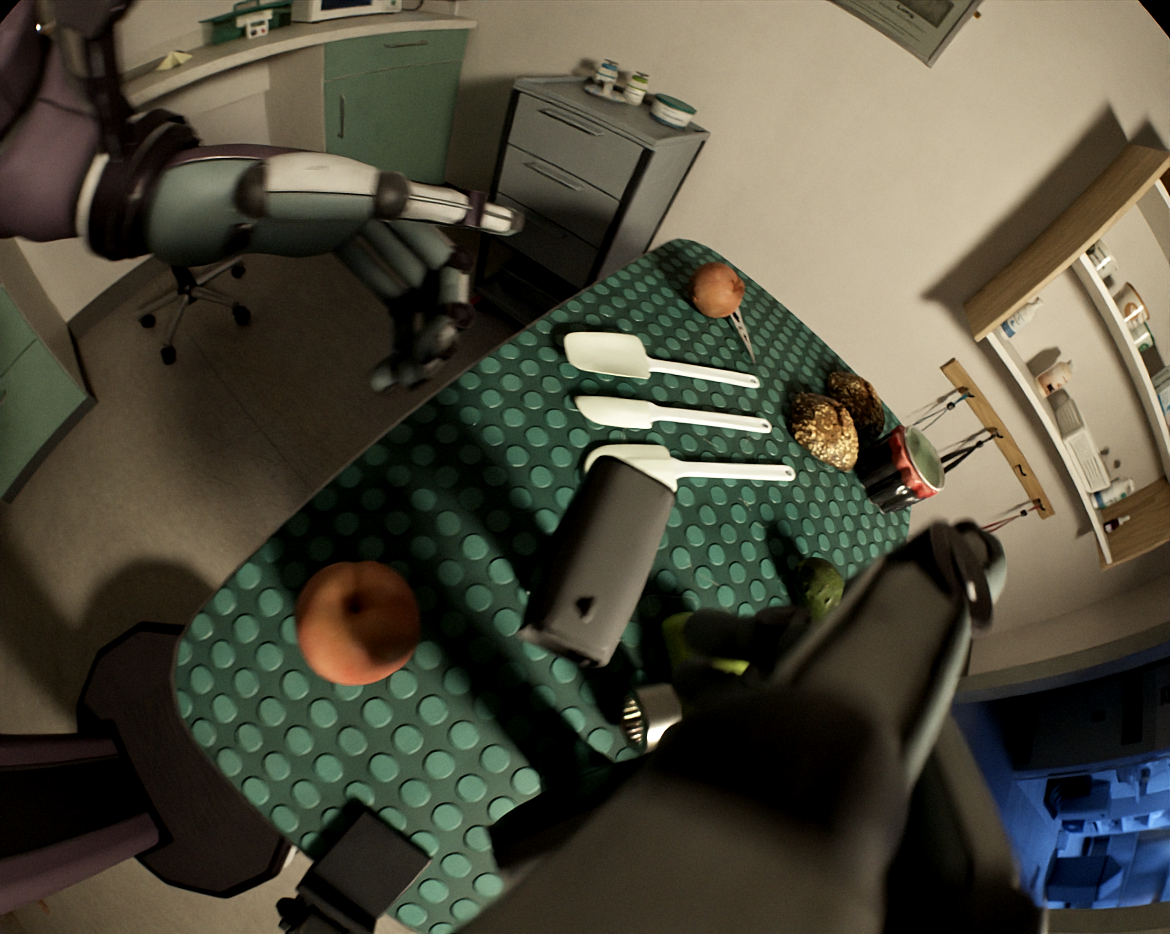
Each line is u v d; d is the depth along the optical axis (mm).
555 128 805
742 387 487
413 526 307
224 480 953
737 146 929
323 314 1259
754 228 1093
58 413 666
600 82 851
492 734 265
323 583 207
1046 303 626
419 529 308
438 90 1121
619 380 428
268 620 245
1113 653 682
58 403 652
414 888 200
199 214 95
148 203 76
